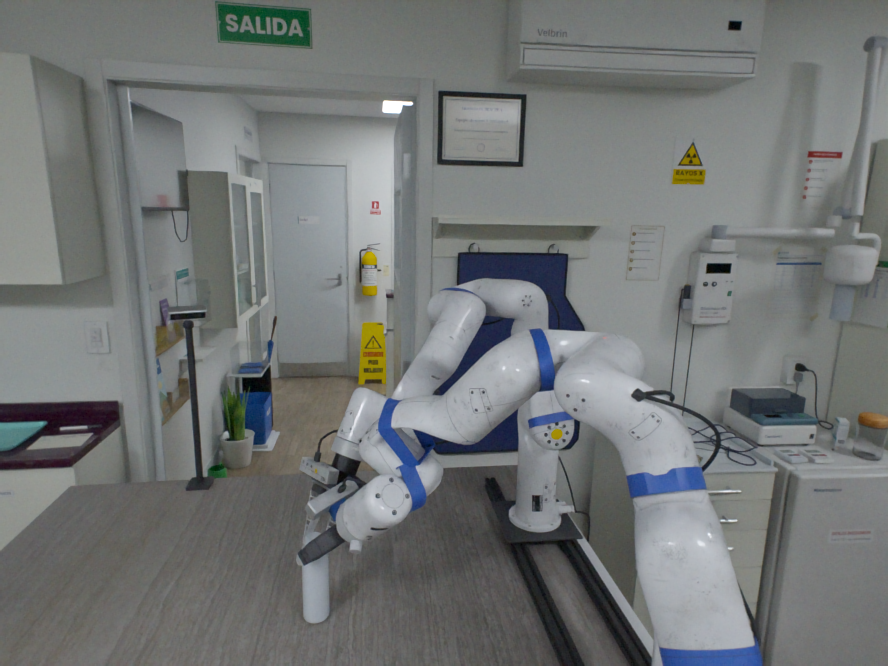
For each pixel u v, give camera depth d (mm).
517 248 2128
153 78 1870
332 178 5337
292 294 5523
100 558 1274
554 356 789
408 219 2196
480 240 2105
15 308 1982
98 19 1828
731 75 1903
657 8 1827
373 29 1925
